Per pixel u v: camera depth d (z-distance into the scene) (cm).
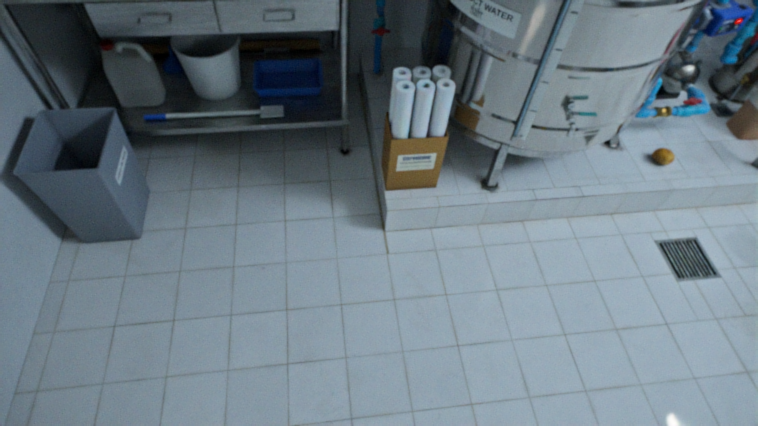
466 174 206.3
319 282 189.4
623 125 184.4
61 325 174.6
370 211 211.1
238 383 165.2
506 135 179.8
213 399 161.8
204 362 168.9
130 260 191.5
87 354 168.8
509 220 210.2
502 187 202.9
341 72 192.4
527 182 205.1
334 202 213.1
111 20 161.4
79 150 190.1
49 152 177.1
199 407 160.1
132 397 161.0
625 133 225.8
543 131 173.2
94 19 160.4
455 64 173.9
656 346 179.9
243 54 232.7
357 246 200.0
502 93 167.1
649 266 200.6
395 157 182.6
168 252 194.4
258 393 163.5
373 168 226.1
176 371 166.7
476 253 200.6
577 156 215.5
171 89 219.8
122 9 158.8
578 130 173.1
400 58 252.2
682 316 187.6
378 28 217.8
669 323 185.7
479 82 169.8
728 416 166.0
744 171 214.5
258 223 204.7
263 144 232.0
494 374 170.9
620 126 182.7
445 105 165.3
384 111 227.6
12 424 154.7
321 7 166.7
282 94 218.3
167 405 160.0
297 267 192.9
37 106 185.4
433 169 191.2
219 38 216.4
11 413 156.6
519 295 189.9
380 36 224.7
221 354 170.8
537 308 186.9
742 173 213.7
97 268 188.8
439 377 169.4
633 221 214.2
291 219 206.7
